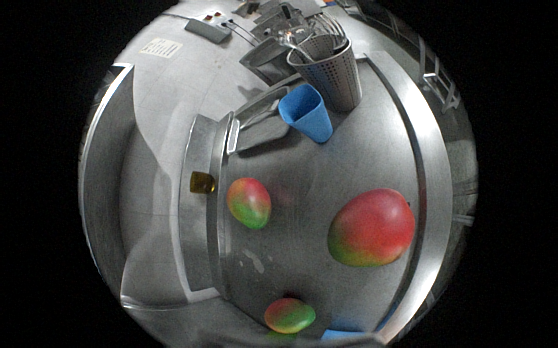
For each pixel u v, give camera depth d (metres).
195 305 0.240
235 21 0.530
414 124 0.102
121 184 0.180
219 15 0.254
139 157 0.250
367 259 0.088
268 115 0.338
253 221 0.225
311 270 0.196
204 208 0.450
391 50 0.468
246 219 0.225
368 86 0.167
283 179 0.272
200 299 0.322
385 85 0.139
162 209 0.320
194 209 0.414
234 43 0.587
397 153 0.136
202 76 0.442
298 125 0.158
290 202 0.253
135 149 0.232
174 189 0.371
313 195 0.225
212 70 0.486
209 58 0.449
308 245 0.212
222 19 0.310
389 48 0.475
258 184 0.254
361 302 0.114
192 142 0.424
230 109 0.611
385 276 0.108
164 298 0.182
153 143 0.298
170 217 0.342
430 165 0.084
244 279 0.305
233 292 0.335
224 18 0.318
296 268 0.216
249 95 0.736
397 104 0.127
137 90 0.172
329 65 0.107
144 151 0.267
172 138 0.366
